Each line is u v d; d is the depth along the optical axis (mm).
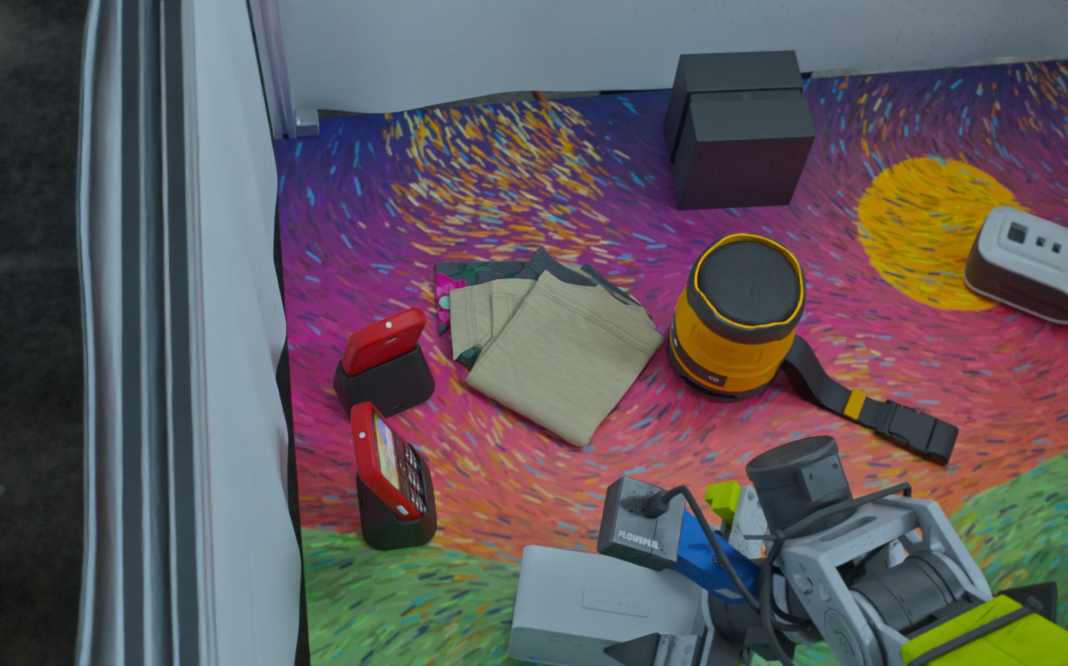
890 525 754
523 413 1056
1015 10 1218
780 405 1084
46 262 1936
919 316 1132
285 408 1844
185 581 314
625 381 1075
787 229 1168
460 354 1081
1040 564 1029
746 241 1023
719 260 1014
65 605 1695
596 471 1048
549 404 1052
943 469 1064
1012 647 652
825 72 2183
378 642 974
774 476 787
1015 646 652
